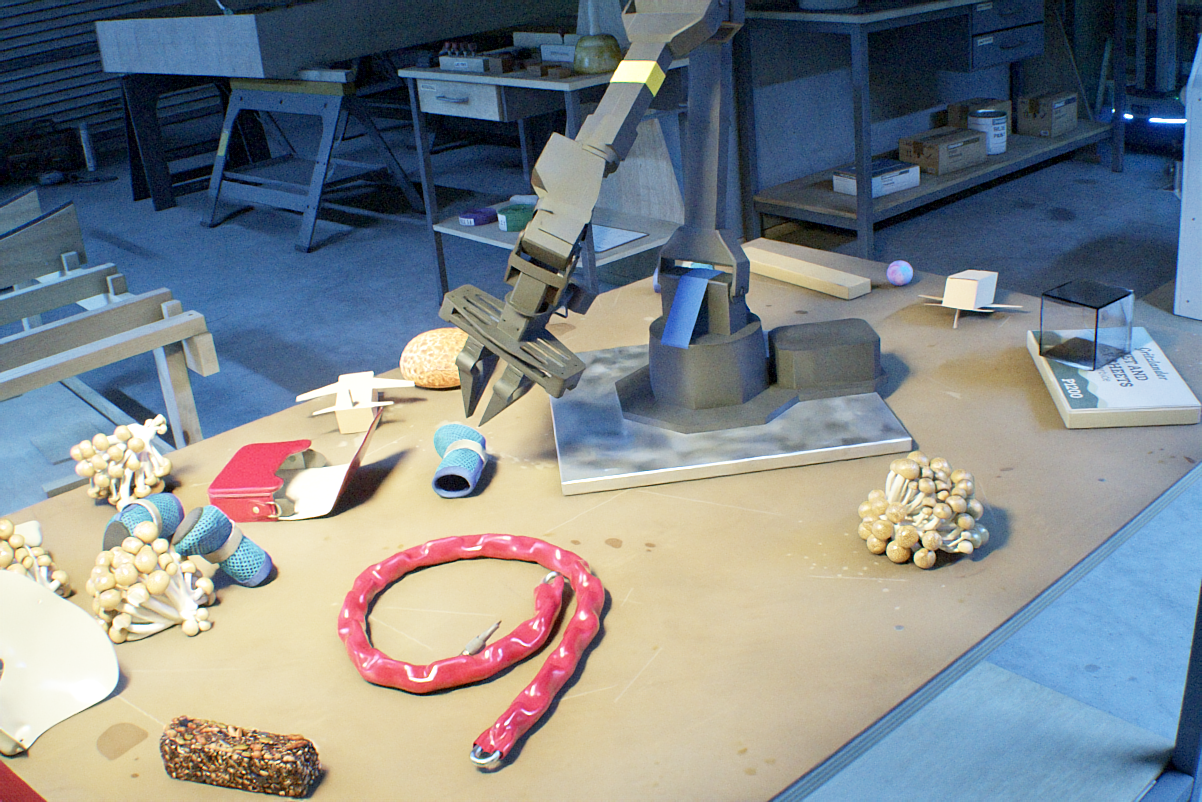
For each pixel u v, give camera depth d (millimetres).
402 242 5230
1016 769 1642
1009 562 1052
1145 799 1568
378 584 1090
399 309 4399
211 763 856
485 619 1047
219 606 1098
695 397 1338
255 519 1242
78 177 7522
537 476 1288
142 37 6001
